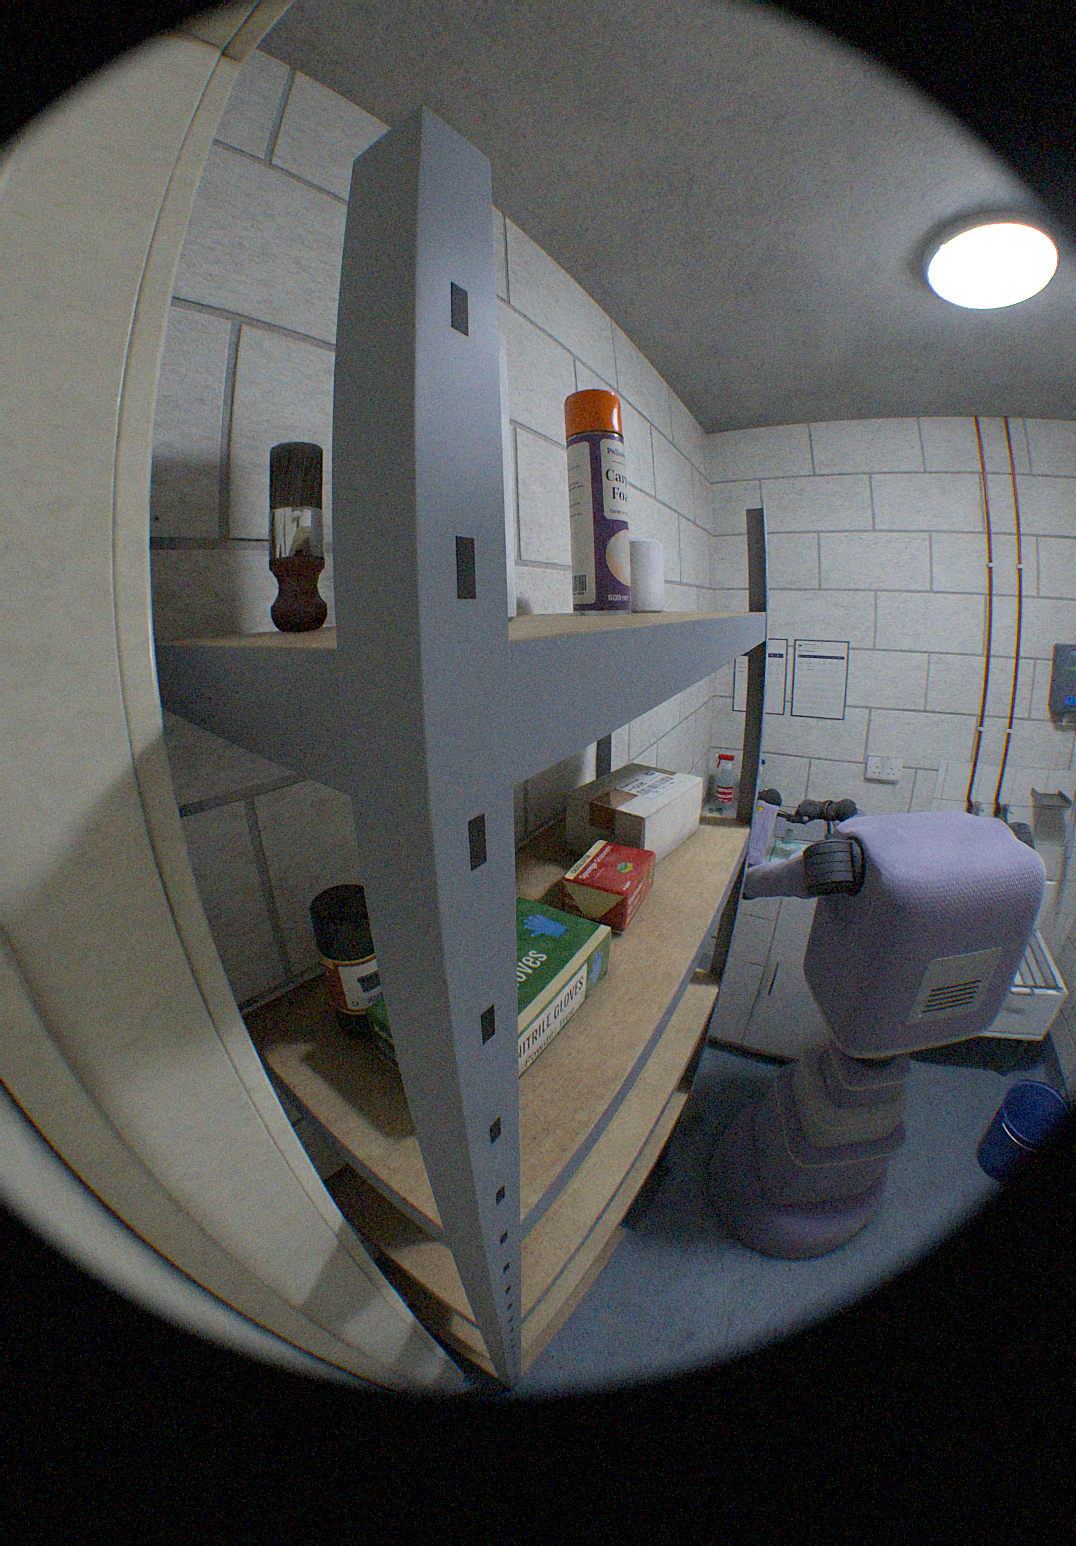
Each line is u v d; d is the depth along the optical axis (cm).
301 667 15.0
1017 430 97.3
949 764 131.0
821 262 63.3
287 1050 34.2
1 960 8.8
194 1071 14.8
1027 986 80.8
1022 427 95.7
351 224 11.1
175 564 33.4
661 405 127.3
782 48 21.4
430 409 10.7
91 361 11.2
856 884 71.7
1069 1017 71.5
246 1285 12.3
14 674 10.8
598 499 46.1
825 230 54.0
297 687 15.4
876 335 82.9
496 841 13.9
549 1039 36.1
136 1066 12.8
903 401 113.6
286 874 43.0
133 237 10.8
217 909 36.8
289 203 34.3
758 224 57.6
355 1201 40.3
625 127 41.3
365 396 11.3
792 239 59.2
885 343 85.1
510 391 67.6
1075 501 87.3
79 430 11.5
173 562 33.2
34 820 11.2
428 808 11.6
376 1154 24.6
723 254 68.5
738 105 33.0
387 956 14.1
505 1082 15.5
